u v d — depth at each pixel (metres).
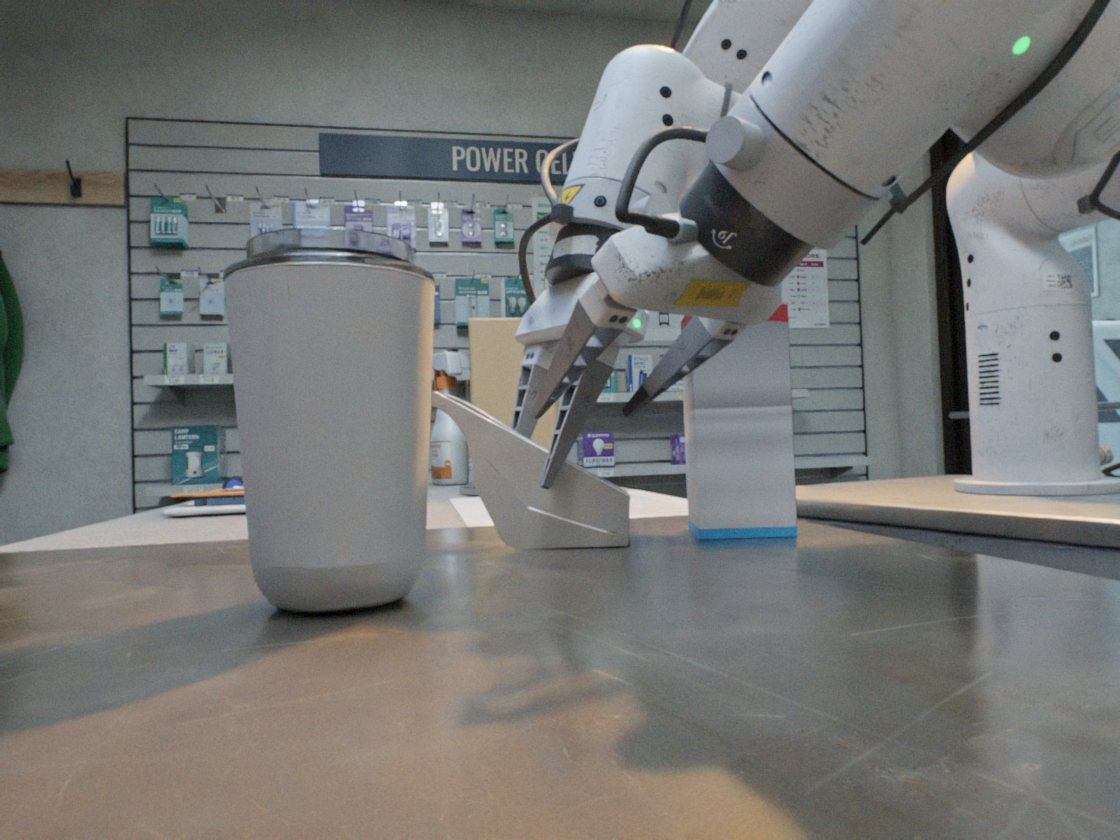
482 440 0.456
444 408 0.457
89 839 0.126
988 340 0.649
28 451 2.217
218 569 0.417
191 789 0.144
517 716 0.176
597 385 0.444
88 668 0.229
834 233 0.326
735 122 0.300
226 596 0.337
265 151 2.364
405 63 2.466
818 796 0.132
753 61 0.587
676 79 0.478
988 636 0.230
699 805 0.131
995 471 0.646
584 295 0.360
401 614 0.289
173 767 0.154
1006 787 0.133
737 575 0.346
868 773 0.141
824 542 0.441
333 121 2.416
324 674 0.215
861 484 0.818
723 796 0.134
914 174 2.644
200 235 2.310
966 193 0.665
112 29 2.298
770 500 0.470
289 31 2.399
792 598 0.293
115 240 2.281
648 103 0.472
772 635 0.240
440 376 1.279
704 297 0.362
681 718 0.172
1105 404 1.929
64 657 0.243
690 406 0.493
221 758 0.158
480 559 0.421
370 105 2.440
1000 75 0.283
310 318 0.279
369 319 0.286
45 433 2.227
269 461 0.284
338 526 0.283
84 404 2.250
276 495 0.283
